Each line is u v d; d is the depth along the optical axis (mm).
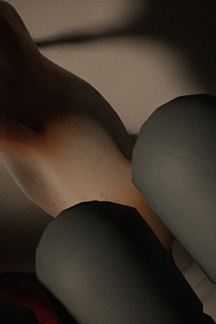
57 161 238
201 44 366
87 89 251
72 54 349
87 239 71
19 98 218
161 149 64
